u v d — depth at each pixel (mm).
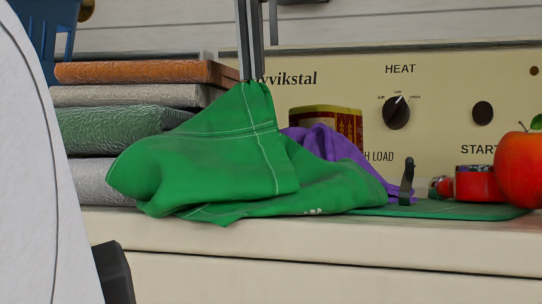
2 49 135
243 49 644
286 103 1107
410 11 1252
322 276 514
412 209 626
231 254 538
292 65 1121
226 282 538
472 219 568
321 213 577
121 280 195
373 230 503
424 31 1244
